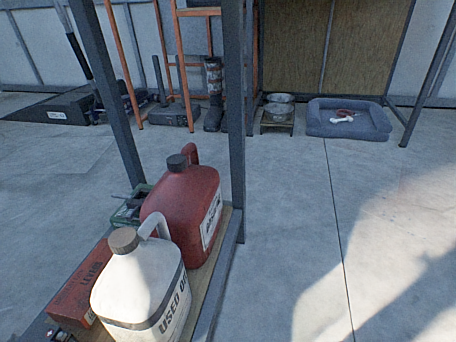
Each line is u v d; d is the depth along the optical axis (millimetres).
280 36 1763
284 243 934
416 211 1040
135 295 386
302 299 758
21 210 1138
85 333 530
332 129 1569
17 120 2025
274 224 1014
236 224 779
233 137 686
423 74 1820
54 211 1125
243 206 827
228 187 1223
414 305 729
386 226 981
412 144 1494
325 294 768
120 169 1390
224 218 796
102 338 521
